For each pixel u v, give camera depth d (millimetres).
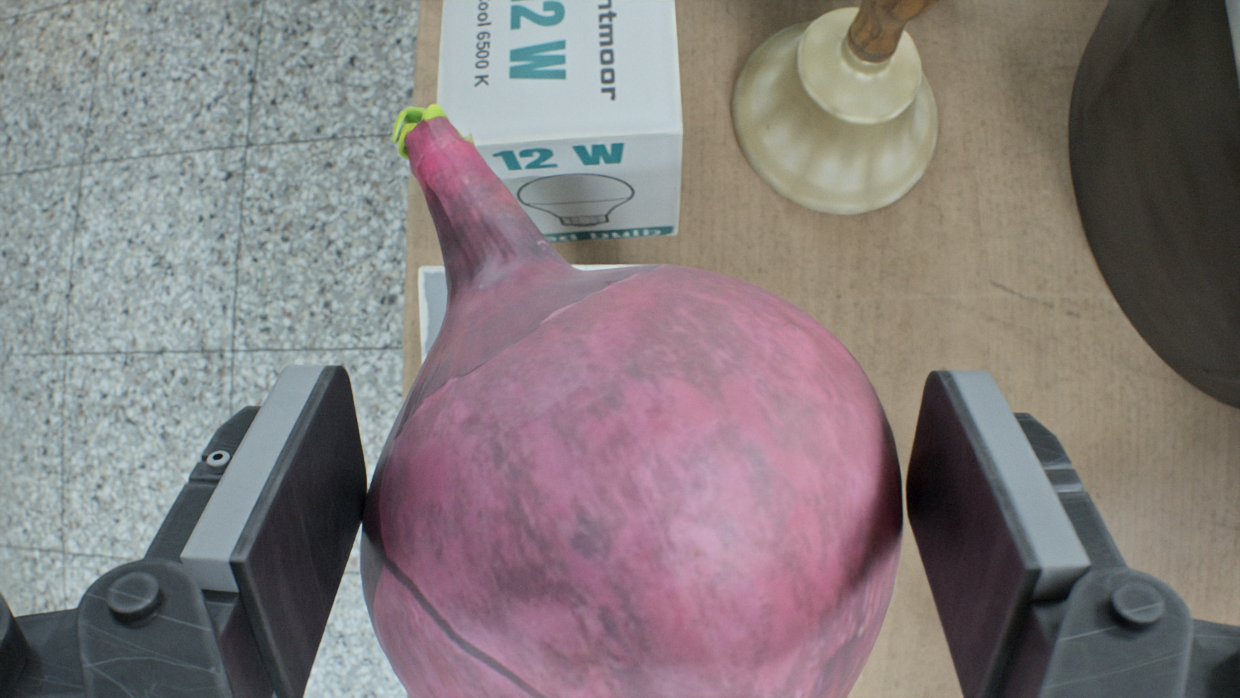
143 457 1264
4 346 1295
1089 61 332
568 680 96
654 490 94
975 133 364
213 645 70
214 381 1270
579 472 96
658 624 93
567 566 94
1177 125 242
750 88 359
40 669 72
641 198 307
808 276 361
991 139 363
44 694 69
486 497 98
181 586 76
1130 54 269
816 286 360
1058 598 81
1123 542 343
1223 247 240
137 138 1319
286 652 90
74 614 78
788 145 348
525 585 96
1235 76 197
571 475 96
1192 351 312
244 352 1273
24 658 71
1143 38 255
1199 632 76
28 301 1301
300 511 96
